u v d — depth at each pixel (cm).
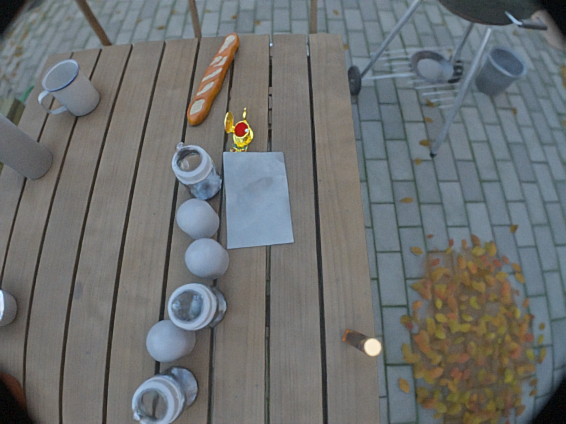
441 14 172.2
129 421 38.3
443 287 112.3
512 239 119.9
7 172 53.3
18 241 48.1
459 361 102.9
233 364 41.2
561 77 154.3
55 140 55.5
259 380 40.4
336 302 44.0
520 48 161.8
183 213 42.8
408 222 123.9
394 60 156.3
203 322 35.4
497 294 111.1
